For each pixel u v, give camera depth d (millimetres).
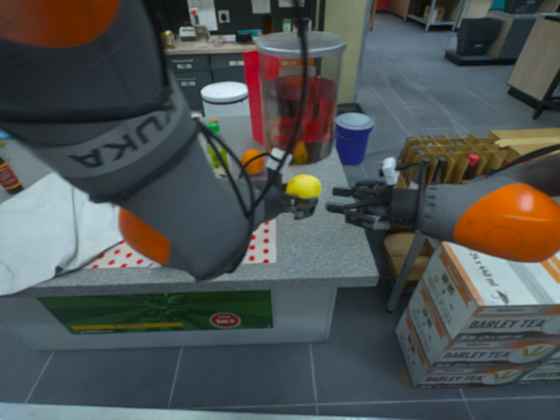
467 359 1053
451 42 6063
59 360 1367
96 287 641
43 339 1328
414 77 4393
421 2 7748
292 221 773
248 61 936
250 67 940
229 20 2545
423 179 1131
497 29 4512
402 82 4233
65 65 162
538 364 1113
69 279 647
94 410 439
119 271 661
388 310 1496
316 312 1228
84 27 154
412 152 1174
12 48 143
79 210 824
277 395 1237
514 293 847
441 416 1168
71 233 731
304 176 630
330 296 1153
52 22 142
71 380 1300
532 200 444
